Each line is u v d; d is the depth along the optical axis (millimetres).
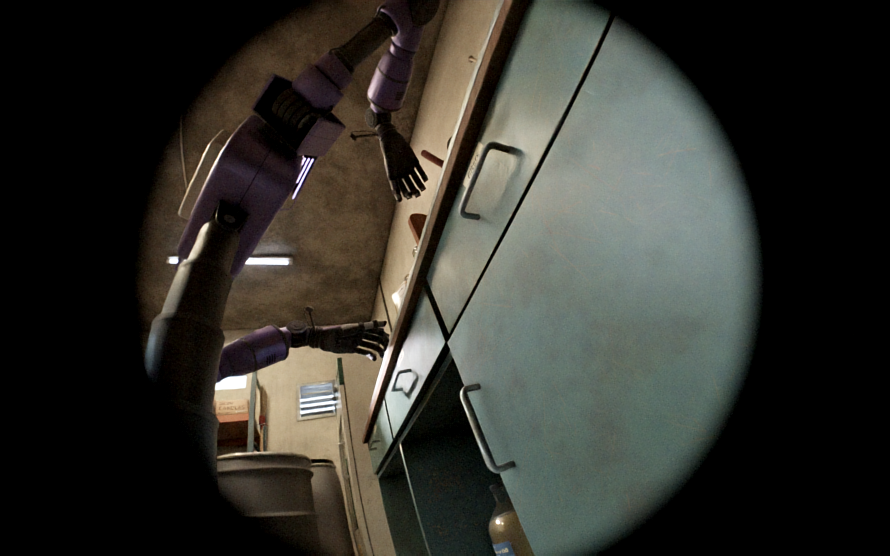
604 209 245
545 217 311
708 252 170
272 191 737
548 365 306
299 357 3388
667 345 195
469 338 460
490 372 406
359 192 2682
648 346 209
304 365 3335
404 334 778
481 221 429
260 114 734
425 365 639
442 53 1888
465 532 745
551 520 288
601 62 234
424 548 1078
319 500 1574
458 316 497
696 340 177
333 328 1084
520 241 348
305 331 1042
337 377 1904
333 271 3253
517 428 351
